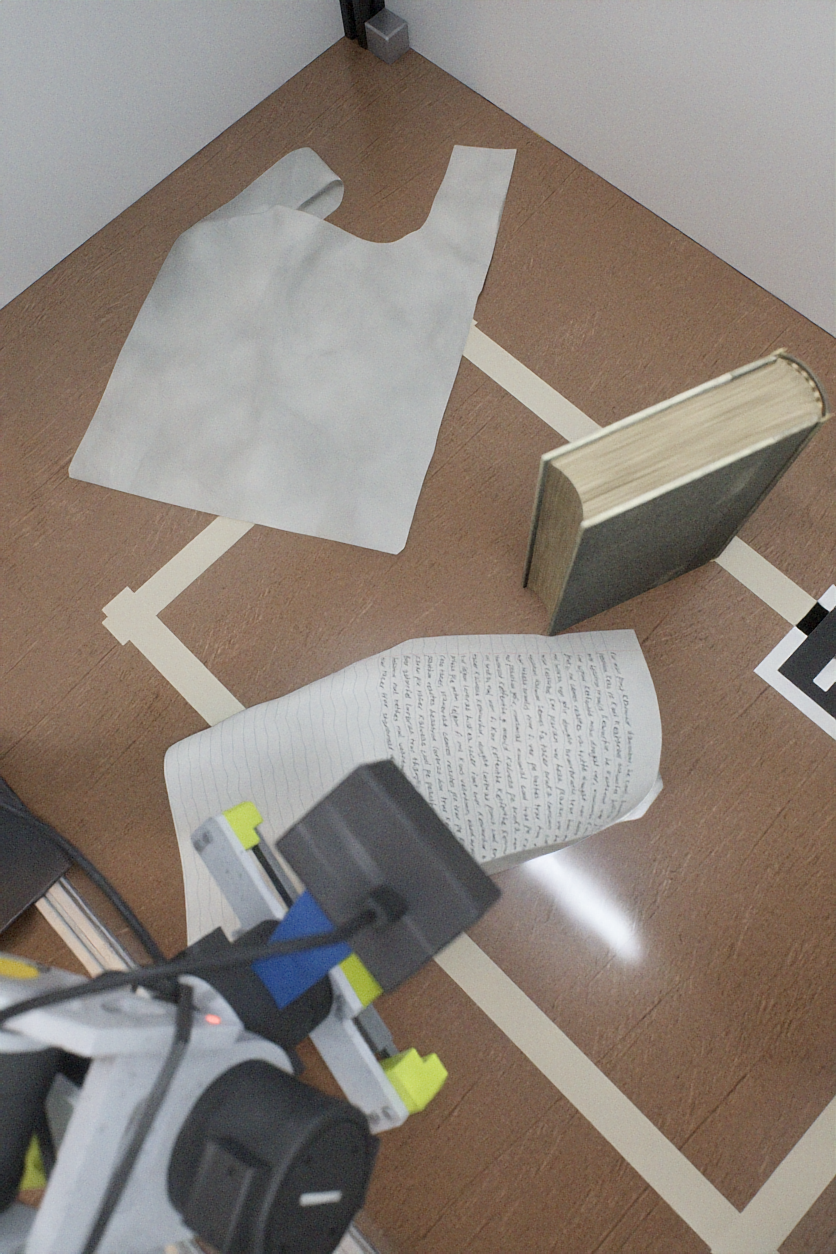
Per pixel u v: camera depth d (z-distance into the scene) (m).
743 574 0.585
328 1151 0.267
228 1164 0.248
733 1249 0.469
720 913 0.522
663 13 0.539
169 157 0.710
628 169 0.663
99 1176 0.248
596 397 0.633
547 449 0.622
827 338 0.635
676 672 0.568
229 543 0.616
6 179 0.618
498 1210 0.482
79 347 0.676
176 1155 0.269
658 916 0.523
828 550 0.586
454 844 0.292
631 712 0.510
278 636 0.593
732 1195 0.477
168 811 0.562
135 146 0.679
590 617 0.582
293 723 0.535
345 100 0.735
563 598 0.498
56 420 0.657
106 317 0.683
